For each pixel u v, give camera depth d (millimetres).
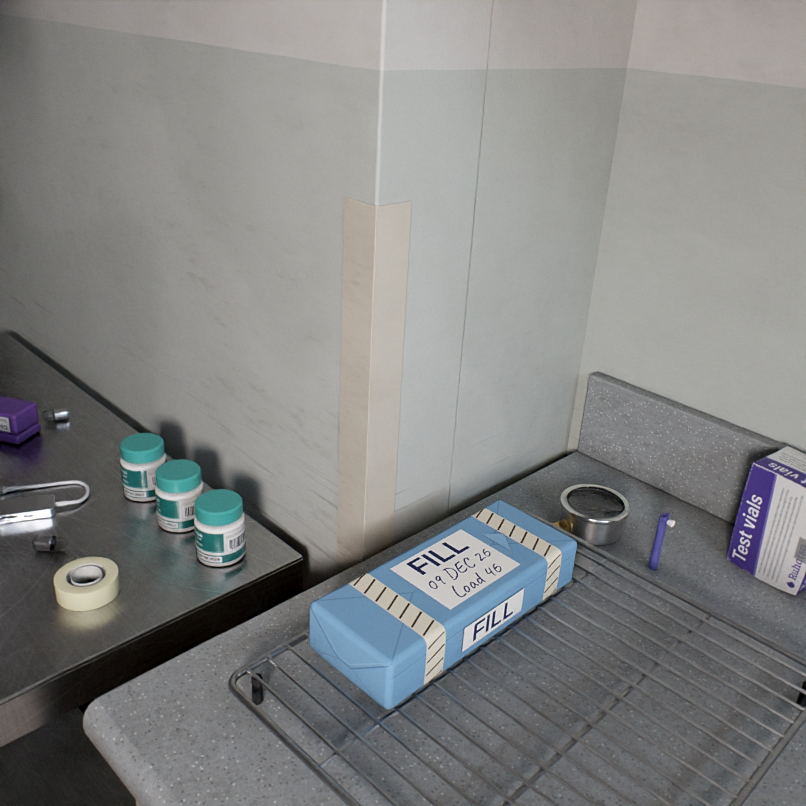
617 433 937
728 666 635
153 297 979
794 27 715
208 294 887
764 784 573
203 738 579
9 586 770
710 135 792
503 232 787
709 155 798
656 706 631
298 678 635
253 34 716
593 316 942
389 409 758
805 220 751
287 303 787
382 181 658
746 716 593
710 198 808
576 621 713
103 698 606
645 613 728
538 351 901
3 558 807
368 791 549
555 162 806
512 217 789
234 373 892
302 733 588
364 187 667
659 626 672
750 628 719
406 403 775
